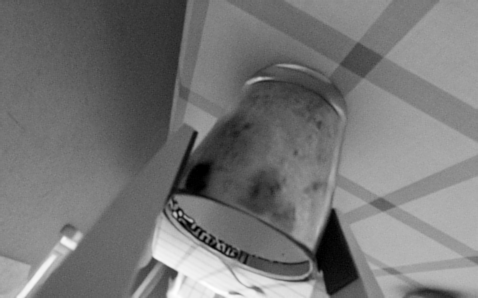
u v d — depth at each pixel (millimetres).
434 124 118
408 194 158
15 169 375
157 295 2888
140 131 773
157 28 547
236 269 483
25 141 365
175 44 678
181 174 74
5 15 255
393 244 205
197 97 172
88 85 432
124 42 463
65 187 534
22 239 485
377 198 172
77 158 519
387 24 97
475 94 102
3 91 295
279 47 122
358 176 164
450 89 105
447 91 106
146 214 57
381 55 106
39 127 377
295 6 106
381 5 94
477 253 172
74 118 443
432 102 111
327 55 115
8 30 265
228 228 135
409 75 107
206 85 160
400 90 113
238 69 141
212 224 133
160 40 588
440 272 207
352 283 85
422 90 110
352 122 136
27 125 353
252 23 119
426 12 90
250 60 134
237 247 131
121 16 418
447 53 96
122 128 645
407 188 155
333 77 122
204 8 123
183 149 83
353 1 96
